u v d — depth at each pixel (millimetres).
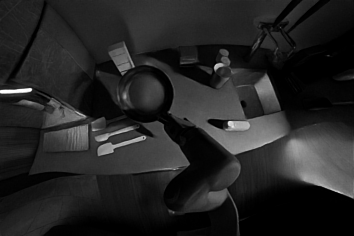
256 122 575
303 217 985
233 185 1295
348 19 601
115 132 566
